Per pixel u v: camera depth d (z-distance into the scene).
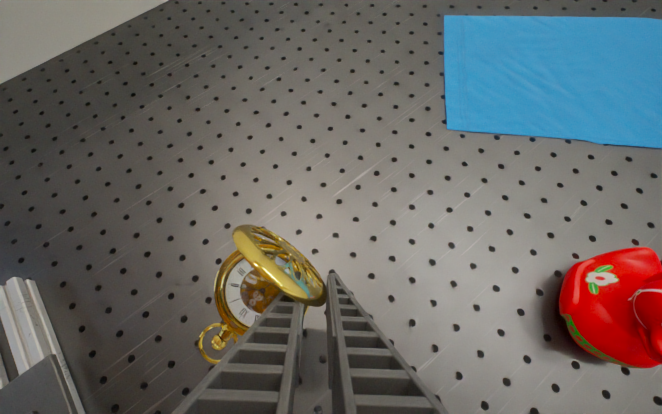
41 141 0.342
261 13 0.410
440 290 0.254
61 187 0.316
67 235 0.293
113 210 0.301
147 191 0.308
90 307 0.264
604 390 0.223
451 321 0.244
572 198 0.280
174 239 0.285
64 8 0.369
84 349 0.251
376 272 0.263
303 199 0.302
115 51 0.395
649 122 0.306
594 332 0.206
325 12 0.404
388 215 0.284
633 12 0.373
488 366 0.230
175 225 0.291
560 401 0.219
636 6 0.377
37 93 0.372
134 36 0.405
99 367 0.245
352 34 0.384
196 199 0.301
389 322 0.246
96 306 0.264
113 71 0.381
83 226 0.296
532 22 0.372
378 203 0.289
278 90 0.353
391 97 0.340
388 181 0.298
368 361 0.081
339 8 0.406
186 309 0.259
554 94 0.326
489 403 0.221
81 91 0.371
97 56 0.393
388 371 0.073
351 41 0.379
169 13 0.421
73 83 0.376
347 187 0.298
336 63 0.365
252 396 0.063
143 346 0.249
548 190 0.285
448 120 0.320
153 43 0.398
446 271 0.260
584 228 0.269
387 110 0.333
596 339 0.205
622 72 0.333
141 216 0.297
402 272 0.262
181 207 0.305
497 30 0.370
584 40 0.355
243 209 0.294
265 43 0.386
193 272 0.272
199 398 0.062
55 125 0.350
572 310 0.219
